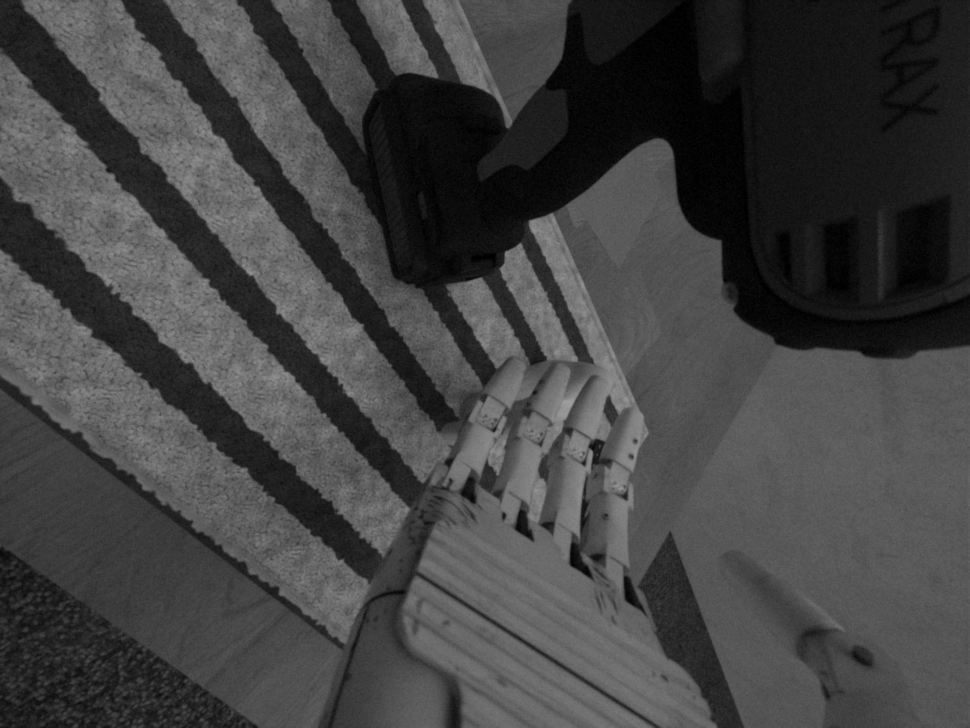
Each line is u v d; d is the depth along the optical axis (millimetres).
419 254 186
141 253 156
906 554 1031
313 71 191
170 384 163
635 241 365
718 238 89
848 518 1099
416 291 229
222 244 172
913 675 1242
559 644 67
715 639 2114
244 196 176
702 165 84
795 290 65
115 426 153
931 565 998
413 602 60
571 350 312
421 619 59
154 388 160
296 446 193
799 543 1286
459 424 213
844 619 1327
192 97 163
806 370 956
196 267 167
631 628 86
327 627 206
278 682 196
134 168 154
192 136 164
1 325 135
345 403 207
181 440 166
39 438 144
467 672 55
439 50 231
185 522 168
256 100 177
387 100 174
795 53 58
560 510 120
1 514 139
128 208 153
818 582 1321
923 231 54
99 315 150
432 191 166
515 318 275
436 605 62
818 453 1056
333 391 203
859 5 51
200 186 166
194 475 169
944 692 1190
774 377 1028
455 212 162
